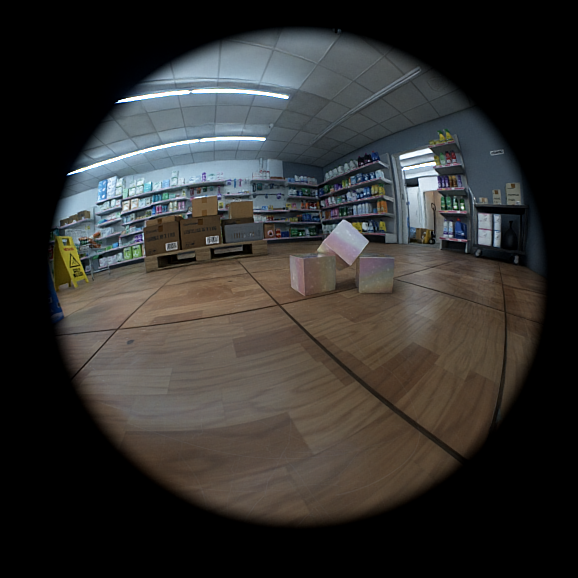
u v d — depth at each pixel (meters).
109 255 2.652
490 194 1.180
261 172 3.907
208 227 1.333
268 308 0.403
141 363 0.169
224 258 1.439
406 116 1.693
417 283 0.518
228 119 2.019
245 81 1.161
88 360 0.121
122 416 0.075
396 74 0.861
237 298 0.476
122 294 0.519
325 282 0.496
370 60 0.758
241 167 4.029
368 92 1.359
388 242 3.113
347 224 0.484
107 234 2.333
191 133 2.090
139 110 0.924
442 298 0.365
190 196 3.513
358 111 1.916
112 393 0.094
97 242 1.183
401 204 3.059
